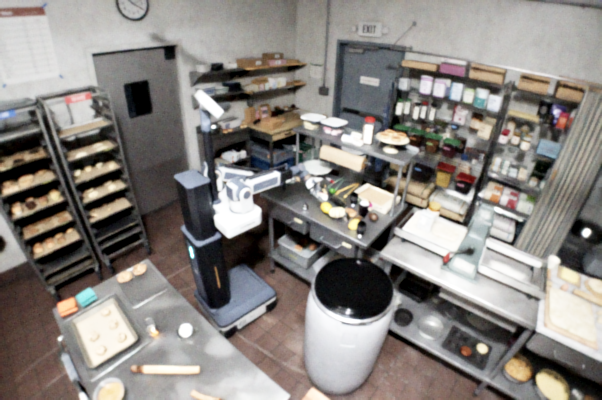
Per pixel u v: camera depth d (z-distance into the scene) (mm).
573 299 1407
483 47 2883
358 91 4261
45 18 2014
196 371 1097
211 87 3383
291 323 2376
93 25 2333
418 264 1746
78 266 2454
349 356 1477
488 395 1792
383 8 3413
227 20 3432
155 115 3262
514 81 2754
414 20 3242
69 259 2385
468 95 2868
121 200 2749
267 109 3968
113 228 2675
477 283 1582
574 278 1573
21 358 1812
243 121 4185
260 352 2124
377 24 3508
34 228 2111
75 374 1103
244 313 2211
